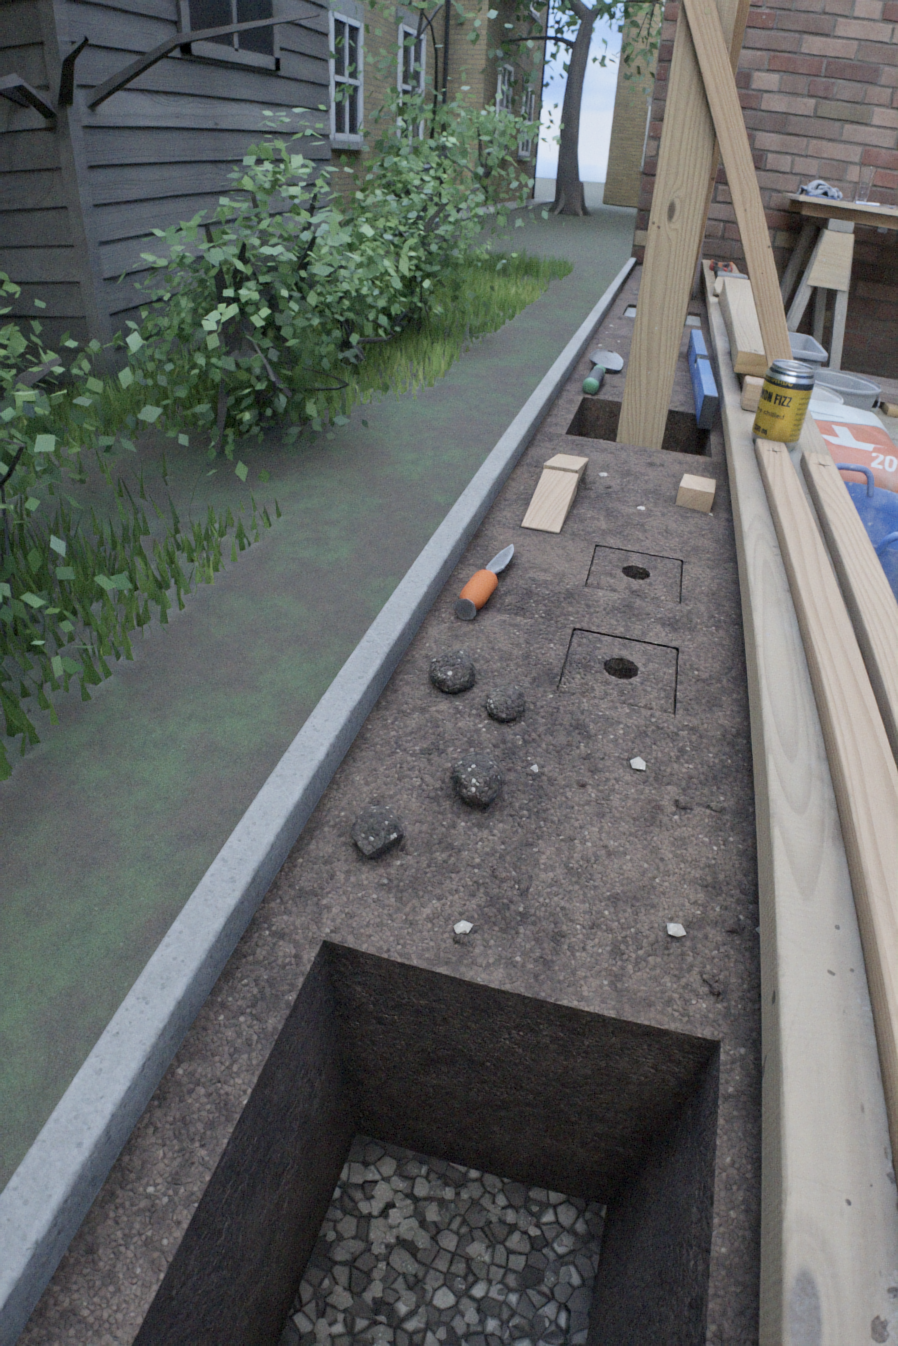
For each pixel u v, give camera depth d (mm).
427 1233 548
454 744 551
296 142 3082
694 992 399
